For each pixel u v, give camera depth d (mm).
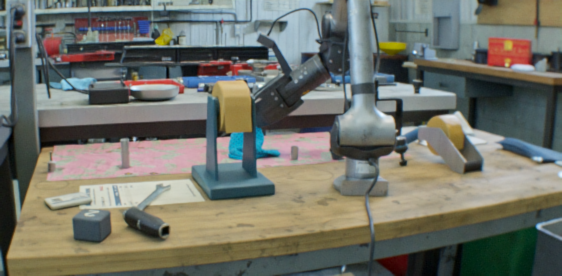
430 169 1091
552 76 2628
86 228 721
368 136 928
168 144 1361
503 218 906
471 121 4236
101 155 1241
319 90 1666
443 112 1644
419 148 1295
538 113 3529
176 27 5049
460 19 4396
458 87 3553
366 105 941
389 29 5594
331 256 818
